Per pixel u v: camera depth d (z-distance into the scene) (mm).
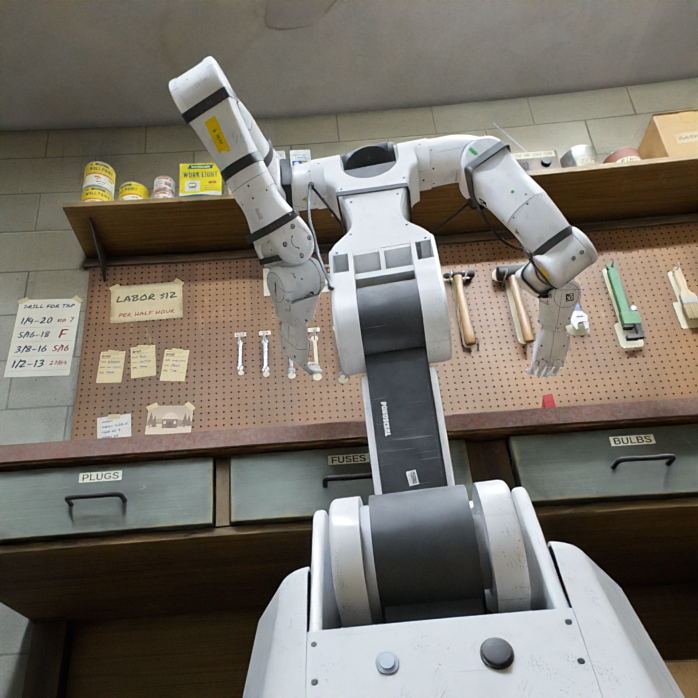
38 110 3041
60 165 3013
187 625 2031
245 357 2501
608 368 2429
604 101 3085
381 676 663
